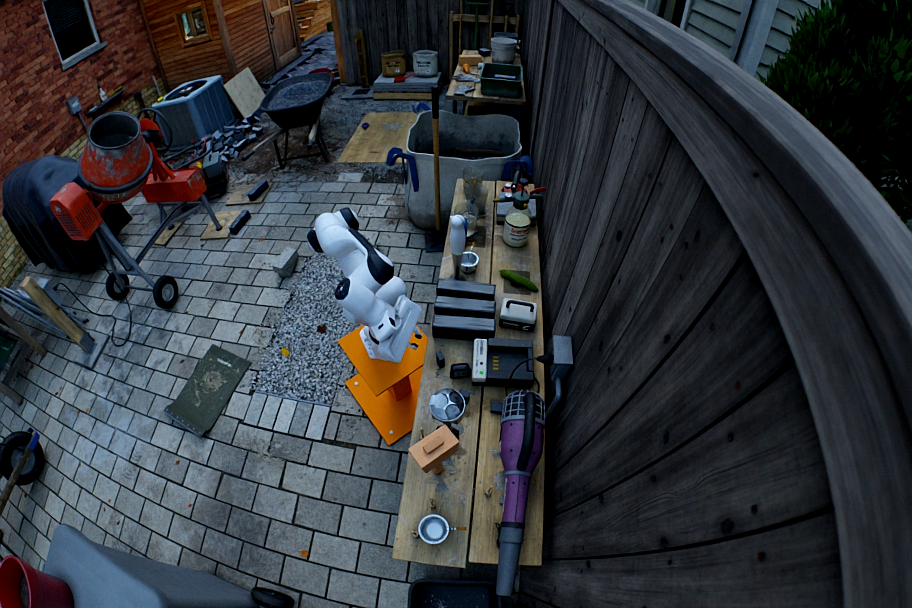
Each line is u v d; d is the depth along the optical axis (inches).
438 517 39.21
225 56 170.29
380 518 61.71
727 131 14.05
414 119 160.67
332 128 157.05
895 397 5.16
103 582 21.25
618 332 29.78
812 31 33.65
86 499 53.24
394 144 145.18
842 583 5.07
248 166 138.43
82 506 51.83
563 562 33.25
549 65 74.38
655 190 24.01
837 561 5.66
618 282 30.87
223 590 41.49
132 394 72.97
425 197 101.52
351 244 47.08
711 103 14.43
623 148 30.45
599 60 36.83
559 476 41.82
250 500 61.46
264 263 102.59
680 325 19.51
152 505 56.74
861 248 6.56
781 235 10.77
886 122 27.50
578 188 47.16
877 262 5.98
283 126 122.73
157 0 135.00
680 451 17.39
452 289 60.19
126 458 62.22
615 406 28.11
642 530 19.33
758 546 9.53
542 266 72.78
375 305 42.01
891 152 29.57
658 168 23.39
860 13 27.70
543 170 79.59
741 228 13.41
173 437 67.60
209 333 86.41
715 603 10.50
